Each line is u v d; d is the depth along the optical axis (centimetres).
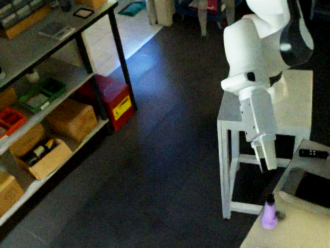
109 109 278.8
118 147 281.9
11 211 235.2
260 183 244.3
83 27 231.7
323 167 135.7
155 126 292.1
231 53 96.3
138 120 299.1
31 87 251.9
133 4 430.5
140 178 259.4
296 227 121.3
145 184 255.4
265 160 95.1
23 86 253.8
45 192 261.6
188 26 384.6
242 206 218.2
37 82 254.9
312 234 119.0
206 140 275.6
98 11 241.3
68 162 278.0
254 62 93.7
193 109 299.8
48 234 238.3
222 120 175.7
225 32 98.8
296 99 178.9
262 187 242.0
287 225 122.2
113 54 367.1
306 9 378.3
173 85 323.3
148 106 309.0
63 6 242.4
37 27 237.1
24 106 237.2
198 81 322.7
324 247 115.7
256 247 117.9
